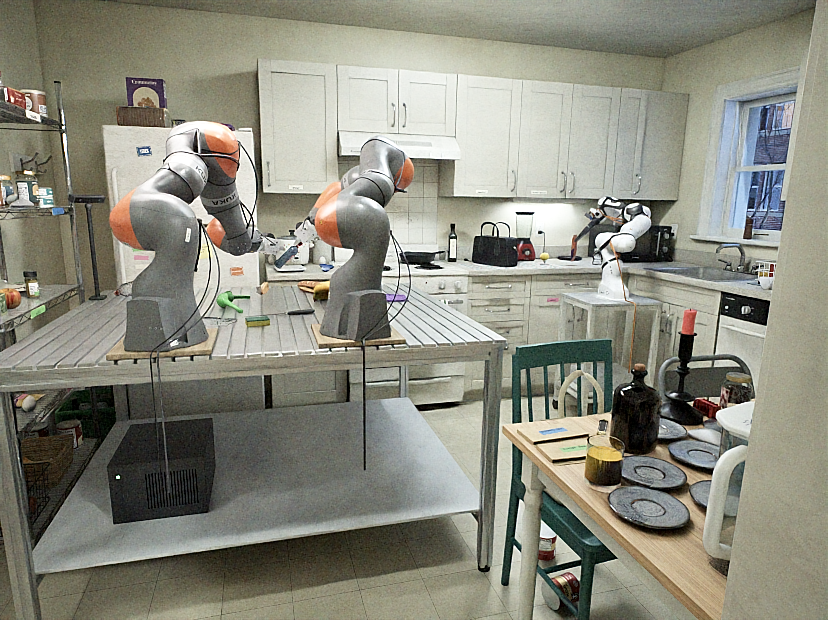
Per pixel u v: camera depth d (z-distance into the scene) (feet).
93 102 10.684
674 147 13.307
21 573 5.193
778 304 1.863
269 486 7.033
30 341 5.616
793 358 1.801
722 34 11.839
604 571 6.681
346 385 11.199
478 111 11.748
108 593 6.178
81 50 10.456
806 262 1.744
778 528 1.881
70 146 10.731
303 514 6.422
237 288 9.086
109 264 11.351
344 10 10.720
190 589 6.262
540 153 12.335
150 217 5.016
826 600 1.728
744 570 2.024
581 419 5.012
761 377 1.939
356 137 10.999
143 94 9.813
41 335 5.867
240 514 6.401
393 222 12.784
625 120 12.715
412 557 6.887
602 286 10.822
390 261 12.722
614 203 12.050
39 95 7.479
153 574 6.501
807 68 1.730
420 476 7.349
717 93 12.275
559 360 6.114
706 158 12.641
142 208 5.025
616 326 12.791
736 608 2.066
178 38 10.853
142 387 9.688
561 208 13.918
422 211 12.920
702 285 10.334
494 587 6.375
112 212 5.139
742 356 9.645
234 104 11.372
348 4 10.386
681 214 13.548
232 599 6.117
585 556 4.823
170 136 5.958
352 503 6.671
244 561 6.760
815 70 1.691
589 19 11.016
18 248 9.009
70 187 8.165
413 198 12.796
